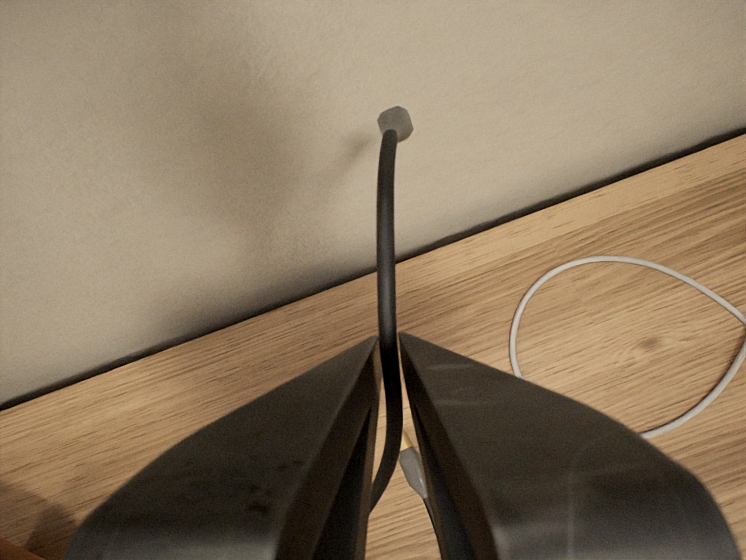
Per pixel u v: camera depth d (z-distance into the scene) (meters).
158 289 0.303
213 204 0.246
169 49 0.164
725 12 0.243
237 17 0.162
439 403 0.074
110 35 0.153
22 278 0.248
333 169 0.252
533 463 0.055
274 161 0.232
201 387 0.325
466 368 0.088
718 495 0.271
